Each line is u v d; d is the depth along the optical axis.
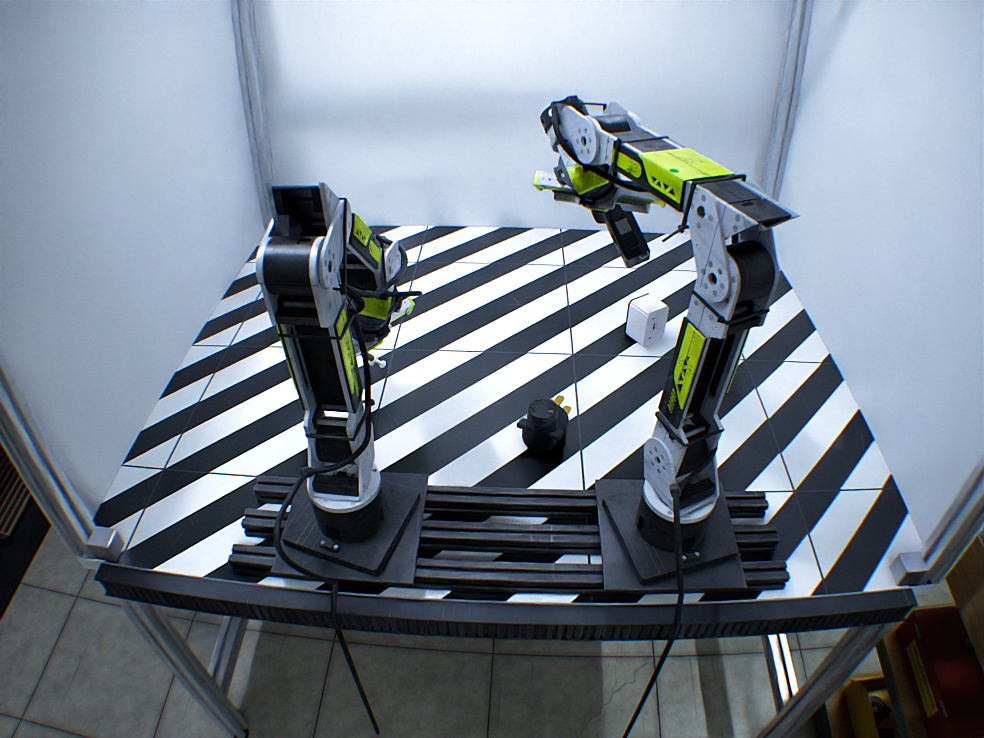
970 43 0.699
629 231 0.945
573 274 1.446
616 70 1.360
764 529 0.859
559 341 1.250
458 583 0.822
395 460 1.008
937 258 0.839
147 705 1.365
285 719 1.379
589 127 0.710
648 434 1.053
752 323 0.624
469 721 1.397
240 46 1.303
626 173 0.675
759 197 0.578
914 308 0.911
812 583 0.818
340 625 0.823
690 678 1.468
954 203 0.783
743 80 1.347
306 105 1.436
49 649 1.447
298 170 1.543
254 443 1.033
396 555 0.827
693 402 0.763
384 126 1.468
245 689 1.432
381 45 1.344
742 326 0.619
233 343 1.247
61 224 0.791
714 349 0.705
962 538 0.733
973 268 0.748
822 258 1.257
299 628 1.579
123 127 0.919
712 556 0.803
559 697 1.444
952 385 0.804
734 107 1.391
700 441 0.764
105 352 0.933
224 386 1.144
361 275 0.832
